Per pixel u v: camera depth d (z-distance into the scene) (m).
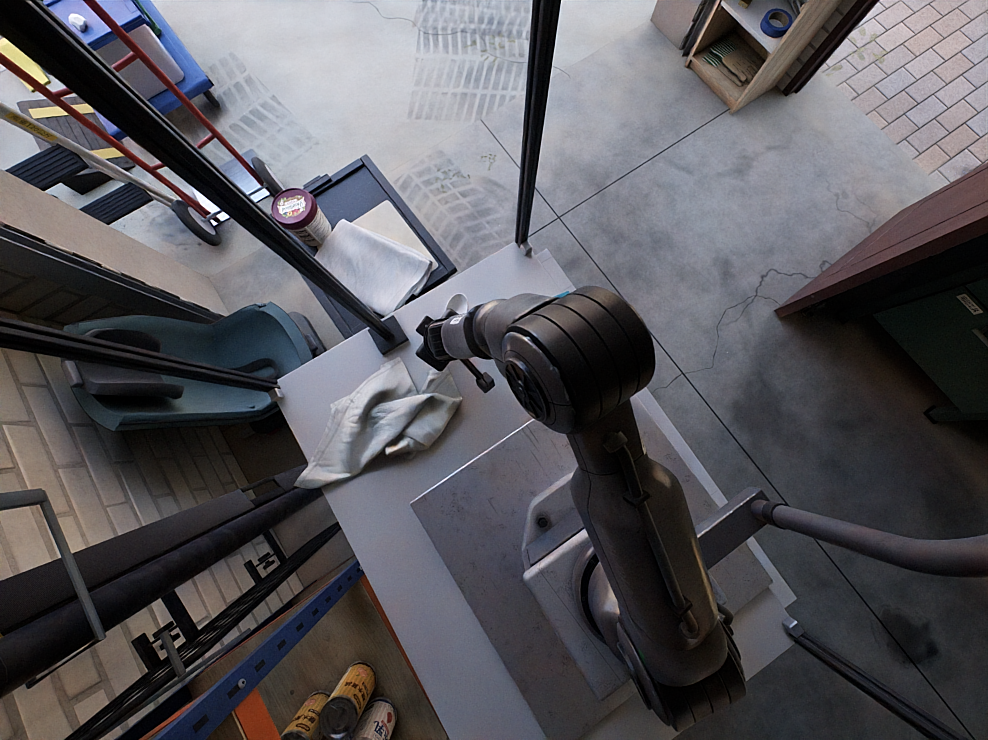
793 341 1.462
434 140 1.653
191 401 1.119
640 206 1.580
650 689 0.274
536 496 0.629
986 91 1.687
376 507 0.640
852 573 1.299
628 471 0.193
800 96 1.684
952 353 1.202
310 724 0.705
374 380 0.666
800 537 1.323
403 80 1.716
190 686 0.791
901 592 1.286
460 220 1.572
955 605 1.278
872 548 0.311
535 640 0.590
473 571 0.610
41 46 0.168
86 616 0.392
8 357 0.889
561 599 0.442
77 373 0.850
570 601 0.442
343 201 1.006
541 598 0.442
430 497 0.633
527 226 0.667
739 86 1.630
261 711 0.465
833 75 1.708
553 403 0.174
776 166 1.614
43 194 0.967
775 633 0.599
